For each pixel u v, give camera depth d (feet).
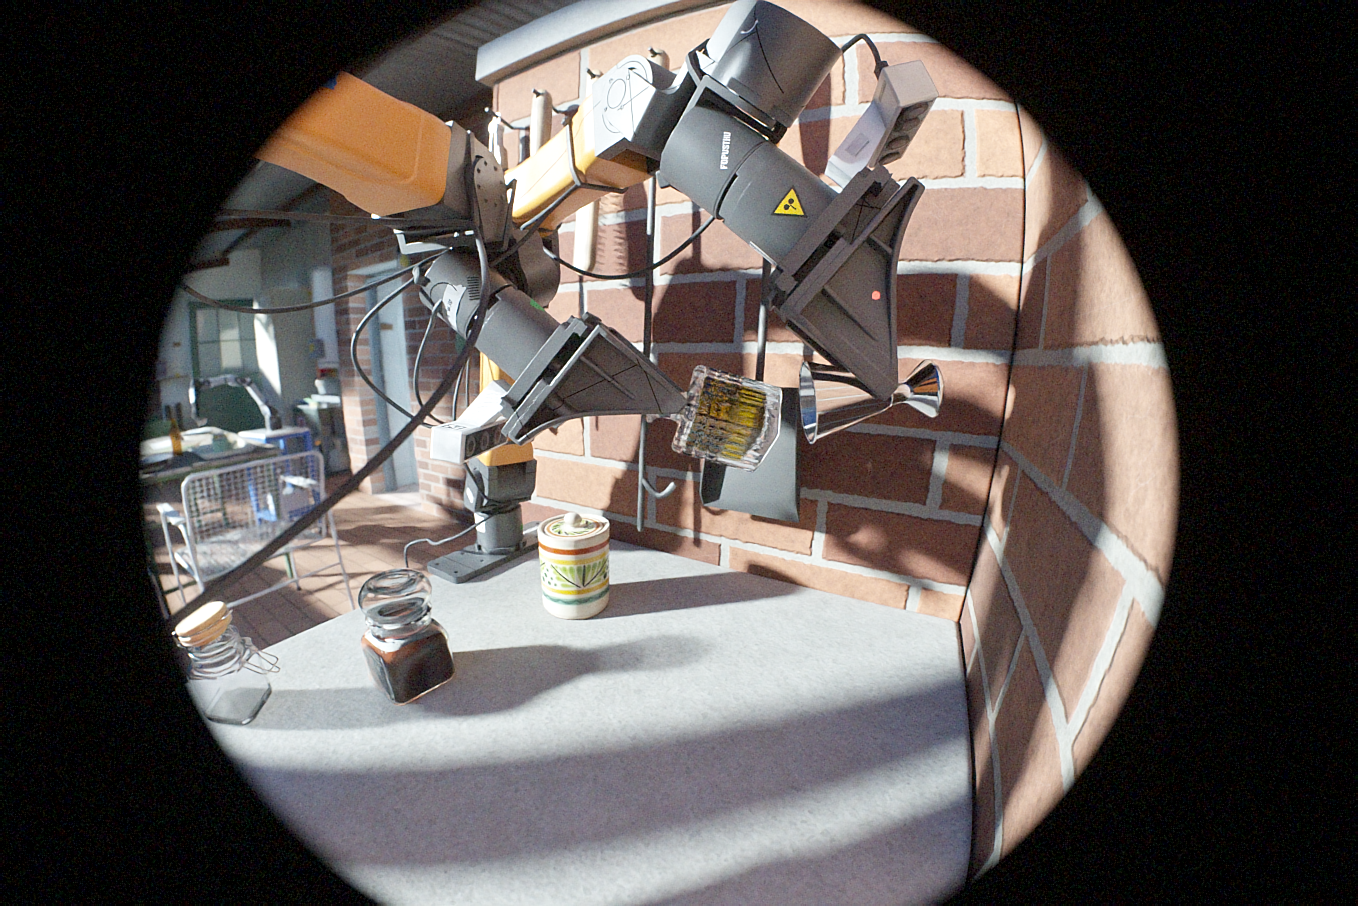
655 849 0.783
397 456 13.056
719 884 0.714
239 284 16.180
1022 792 0.622
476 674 1.262
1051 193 0.910
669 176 0.898
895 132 0.779
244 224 10.753
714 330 1.782
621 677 1.275
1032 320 1.122
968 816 0.806
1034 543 0.903
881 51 1.255
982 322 1.335
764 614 1.610
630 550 2.130
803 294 0.801
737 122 0.816
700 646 1.424
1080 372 0.745
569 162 1.099
